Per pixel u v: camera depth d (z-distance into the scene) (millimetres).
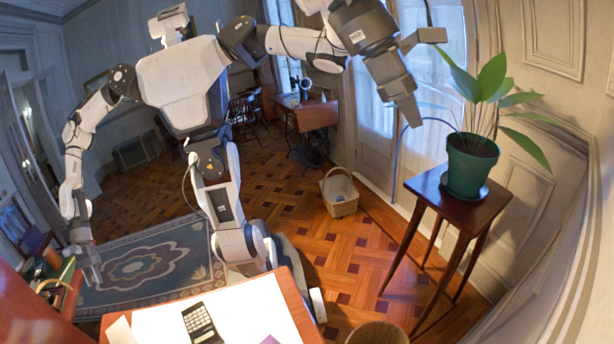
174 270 1481
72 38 2132
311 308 1033
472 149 560
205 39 502
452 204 580
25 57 1078
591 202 127
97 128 3264
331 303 1159
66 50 2172
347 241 1544
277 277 624
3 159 881
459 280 1058
